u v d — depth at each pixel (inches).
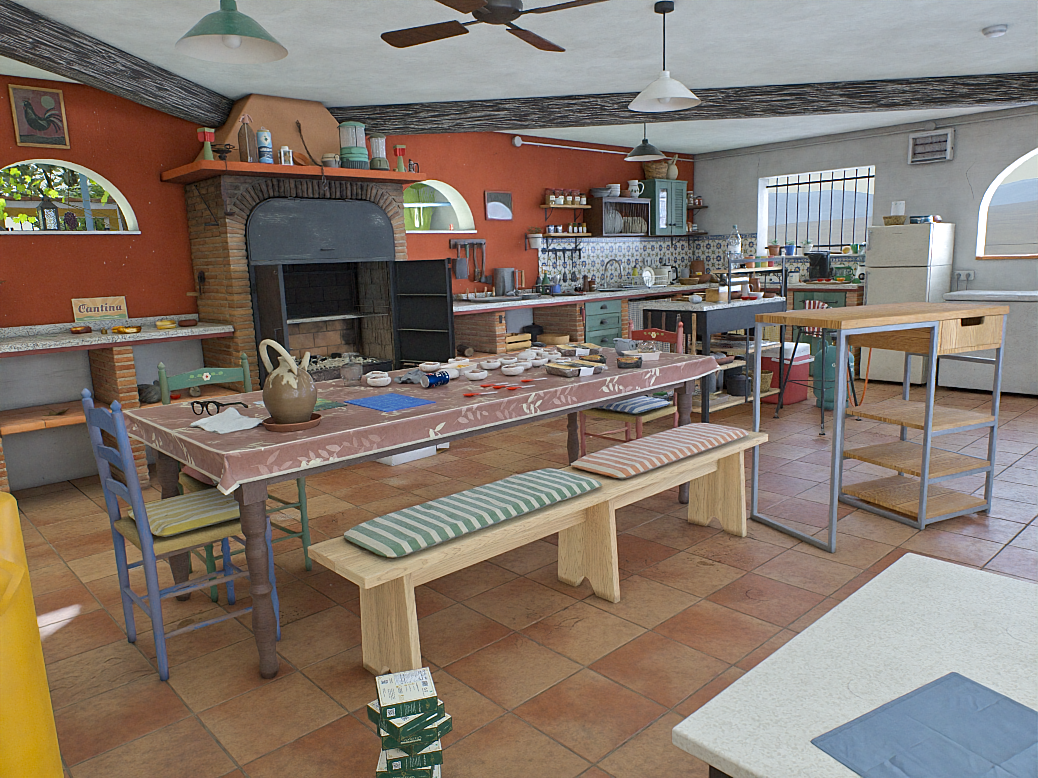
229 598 112.15
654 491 121.38
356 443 93.54
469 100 209.82
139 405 171.14
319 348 220.88
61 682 92.80
